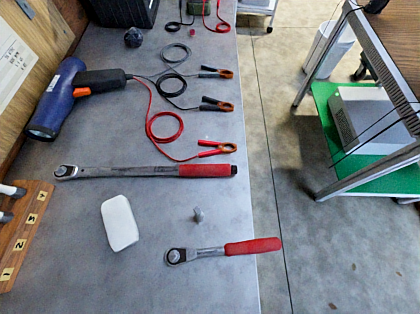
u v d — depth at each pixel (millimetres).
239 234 338
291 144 1413
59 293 297
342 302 980
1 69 372
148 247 327
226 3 707
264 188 1254
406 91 617
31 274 308
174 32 617
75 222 344
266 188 1254
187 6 644
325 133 1182
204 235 337
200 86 505
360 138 1018
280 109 1567
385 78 682
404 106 614
